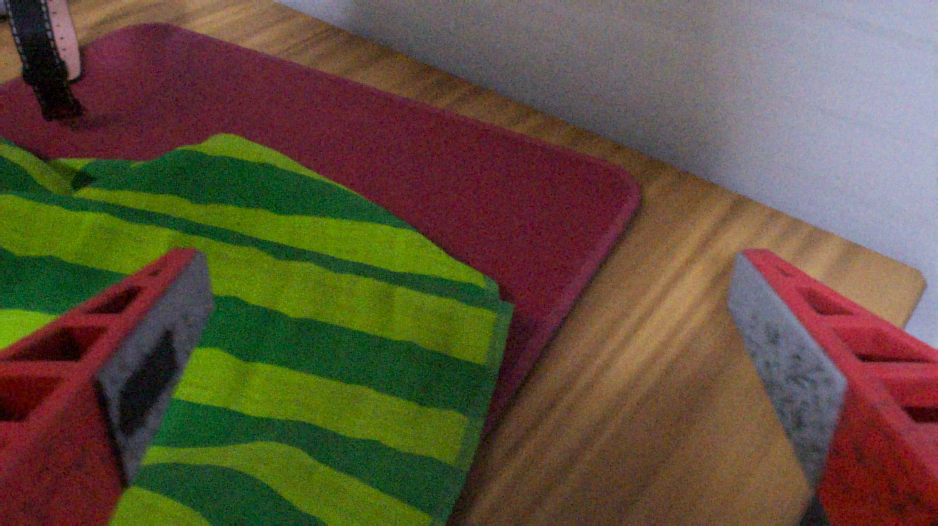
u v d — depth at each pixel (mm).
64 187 230
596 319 238
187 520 157
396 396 205
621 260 259
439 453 193
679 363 225
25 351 93
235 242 219
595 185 282
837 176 268
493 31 334
